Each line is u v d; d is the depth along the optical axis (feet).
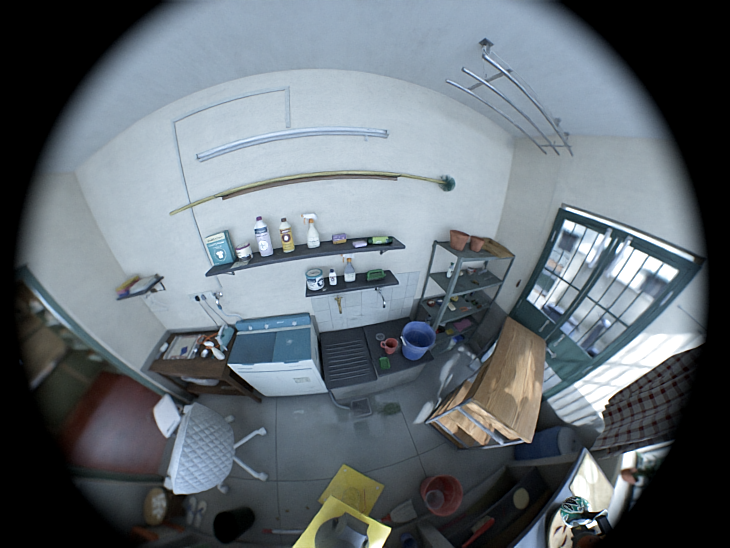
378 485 2.491
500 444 1.743
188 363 2.908
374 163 2.783
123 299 1.698
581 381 1.579
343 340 5.106
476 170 3.126
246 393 3.825
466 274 4.847
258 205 2.712
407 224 3.792
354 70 1.424
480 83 0.863
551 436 1.563
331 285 3.831
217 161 1.867
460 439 2.893
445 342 6.540
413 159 2.834
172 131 1.058
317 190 2.892
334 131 2.148
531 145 2.124
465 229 4.230
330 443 3.623
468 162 2.972
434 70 1.199
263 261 2.797
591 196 1.205
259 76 1.126
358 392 4.876
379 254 4.122
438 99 1.929
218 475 1.306
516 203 3.415
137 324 2.262
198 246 2.670
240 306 3.961
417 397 4.940
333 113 1.977
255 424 3.740
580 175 1.273
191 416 1.551
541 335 3.041
